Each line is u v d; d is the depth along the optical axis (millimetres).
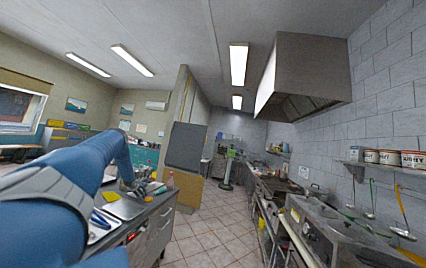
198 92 3678
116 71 3373
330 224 561
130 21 1602
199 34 1776
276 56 1317
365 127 942
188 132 2426
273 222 1204
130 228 636
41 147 2558
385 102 798
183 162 2278
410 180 628
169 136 2444
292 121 2394
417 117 637
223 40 1687
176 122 2524
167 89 4382
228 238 1698
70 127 3420
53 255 86
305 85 1217
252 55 1892
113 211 685
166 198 1061
